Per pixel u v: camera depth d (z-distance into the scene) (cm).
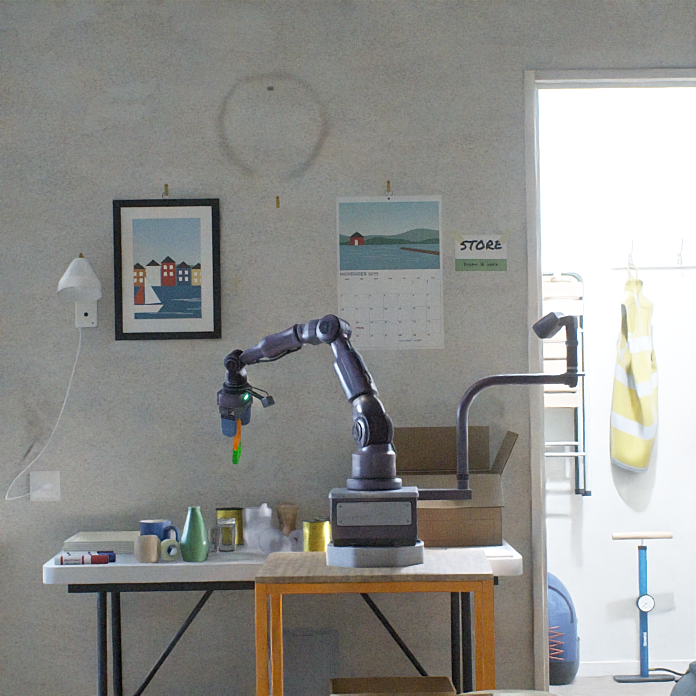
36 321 570.1
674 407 775.8
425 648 572.0
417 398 571.9
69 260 570.2
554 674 752.4
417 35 571.9
